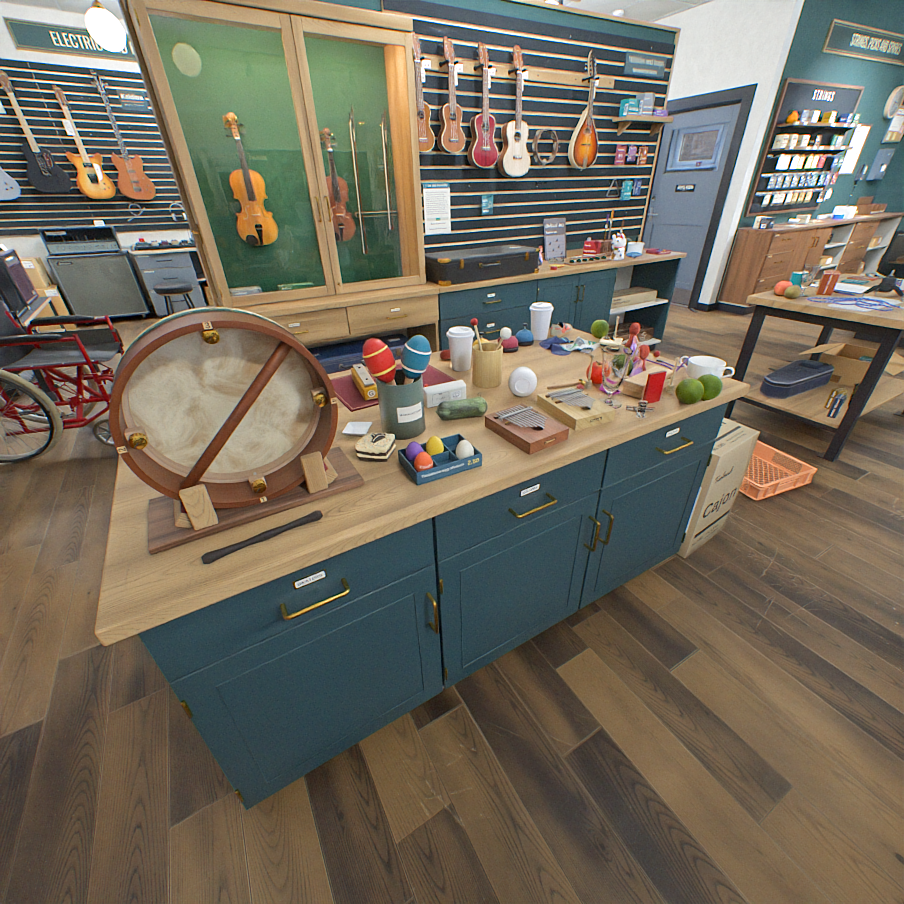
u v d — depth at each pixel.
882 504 2.172
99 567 1.910
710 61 4.663
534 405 1.278
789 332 4.596
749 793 1.168
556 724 1.317
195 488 0.779
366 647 1.025
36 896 1.035
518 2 2.695
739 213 4.892
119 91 4.890
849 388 2.850
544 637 1.567
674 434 1.329
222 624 0.790
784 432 2.800
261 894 1.021
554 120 3.132
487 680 1.436
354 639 0.991
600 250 3.645
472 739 1.286
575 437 1.111
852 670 1.451
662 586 1.755
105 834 1.124
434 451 1.002
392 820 1.129
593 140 3.254
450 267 2.699
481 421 1.198
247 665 0.862
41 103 4.660
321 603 0.838
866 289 2.617
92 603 1.744
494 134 2.957
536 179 3.274
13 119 4.615
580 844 1.083
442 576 1.055
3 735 1.335
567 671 1.457
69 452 2.760
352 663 1.024
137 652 1.554
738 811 1.135
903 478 2.354
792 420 2.936
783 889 1.016
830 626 1.591
